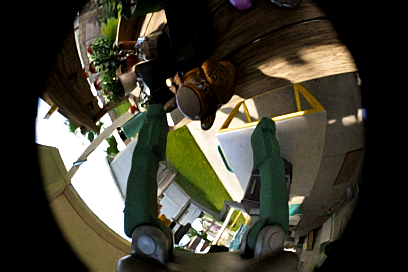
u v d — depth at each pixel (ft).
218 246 0.256
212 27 0.480
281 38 0.292
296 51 0.276
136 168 0.164
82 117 0.855
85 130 1.371
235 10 0.321
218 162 6.646
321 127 0.550
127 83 1.300
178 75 0.325
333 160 1.458
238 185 6.872
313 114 0.586
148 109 0.239
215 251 0.233
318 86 1.275
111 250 1.305
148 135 0.218
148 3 0.309
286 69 0.389
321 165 2.037
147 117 0.237
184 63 0.809
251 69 0.541
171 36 0.455
